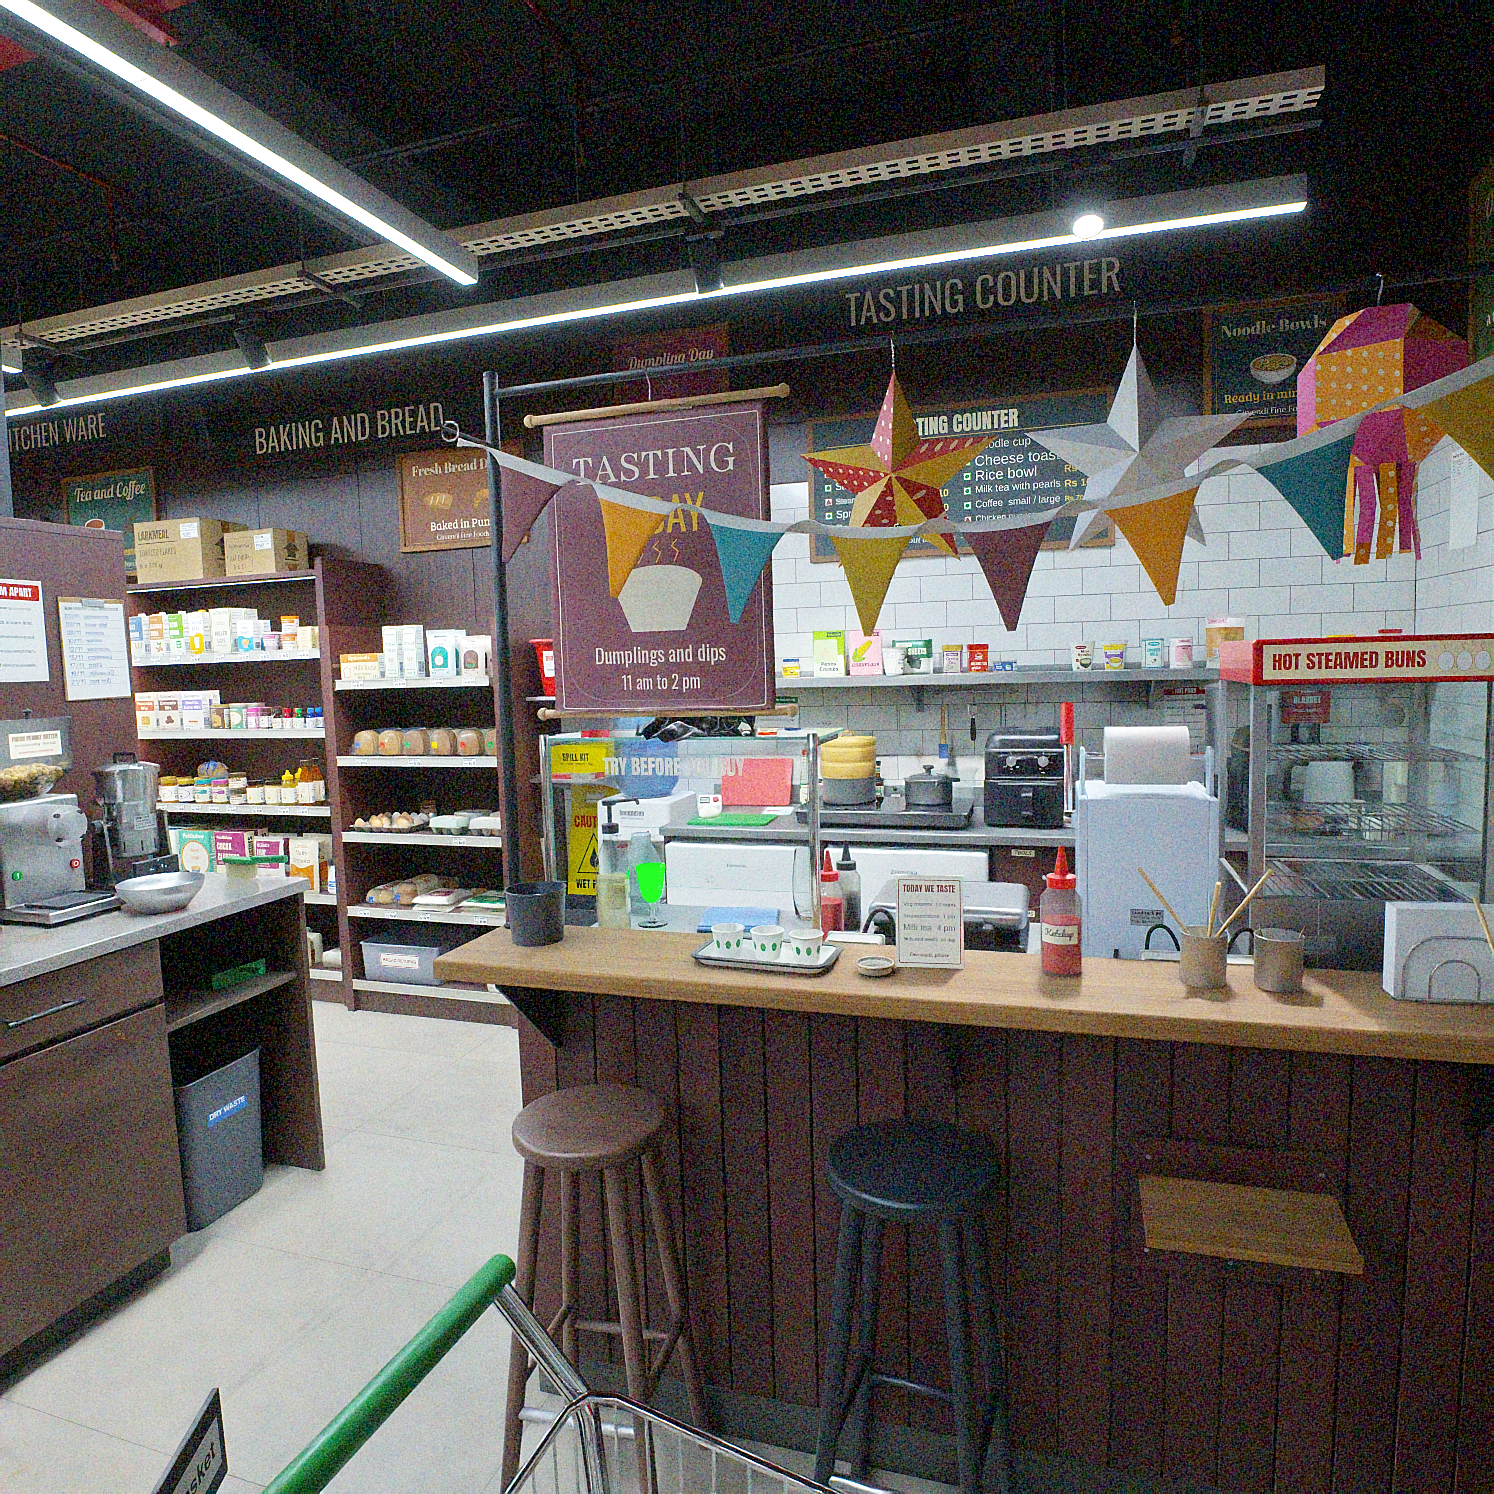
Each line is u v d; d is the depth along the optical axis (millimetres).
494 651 3816
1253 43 3203
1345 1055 1424
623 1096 1707
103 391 3533
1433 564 3049
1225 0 3167
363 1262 2390
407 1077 3499
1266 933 1389
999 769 3234
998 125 2257
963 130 2282
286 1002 2819
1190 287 3317
